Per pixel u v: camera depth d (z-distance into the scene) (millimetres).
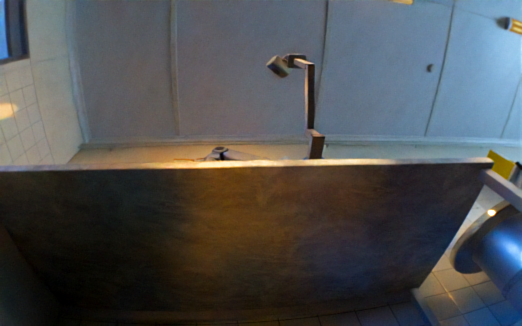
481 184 820
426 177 767
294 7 2154
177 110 2523
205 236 780
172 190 686
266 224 782
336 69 2497
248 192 716
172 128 2617
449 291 1155
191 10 2070
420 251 962
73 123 2277
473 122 2984
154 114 2520
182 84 2408
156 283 878
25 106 1549
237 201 727
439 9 2238
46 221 692
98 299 910
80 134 2425
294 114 2693
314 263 905
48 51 1734
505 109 2940
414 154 2653
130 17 2023
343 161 724
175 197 698
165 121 2570
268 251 844
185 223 747
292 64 1041
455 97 2781
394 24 2303
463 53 2508
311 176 713
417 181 770
